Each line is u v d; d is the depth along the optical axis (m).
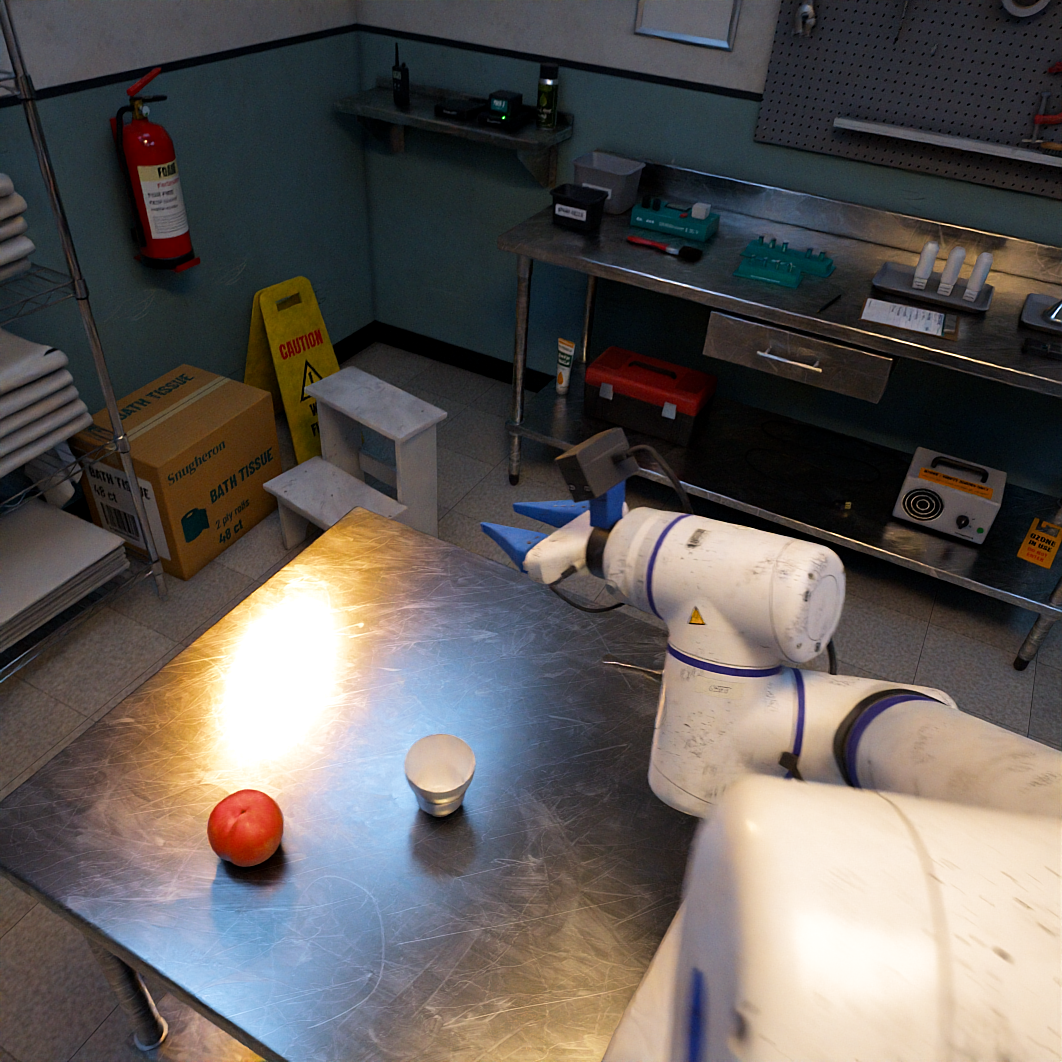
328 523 2.522
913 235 2.626
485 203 3.305
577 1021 0.916
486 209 3.316
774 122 2.659
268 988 0.924
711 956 0.223
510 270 3.407
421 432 2.541
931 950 0.183
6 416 2.049
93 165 2.445
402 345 3.872
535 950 0.971
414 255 3.588
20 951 1.793
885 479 2.838
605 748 1.188
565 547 0.848
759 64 2.618
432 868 1.039
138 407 2.628
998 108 2.376
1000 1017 0.175
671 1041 0.270
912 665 2.560
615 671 1.297
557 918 1.000
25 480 2.589
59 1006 1.717
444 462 3.228
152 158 2.416
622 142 2.936
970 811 0.229
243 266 3.073
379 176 3.467
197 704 1.208
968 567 2.513
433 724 1.203
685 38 2.667
